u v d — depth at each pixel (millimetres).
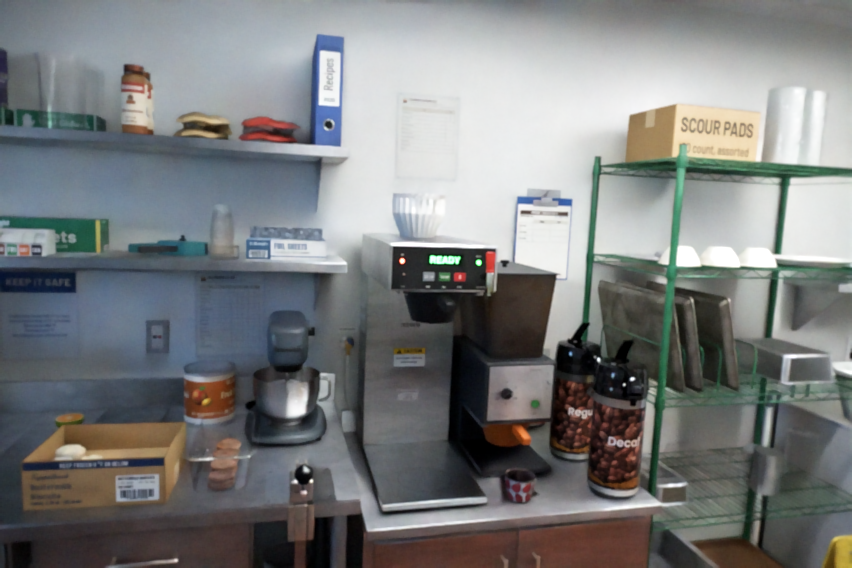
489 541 1647
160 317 2003
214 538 1391
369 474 1846
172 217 1972
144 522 1333
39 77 1832
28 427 1796
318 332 2136
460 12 2111
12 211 1860
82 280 1932
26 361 1923
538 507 1684
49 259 1633
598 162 2277
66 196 1891
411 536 1558
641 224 2388
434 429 2048
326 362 2156
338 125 1772
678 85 2349
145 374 2014
